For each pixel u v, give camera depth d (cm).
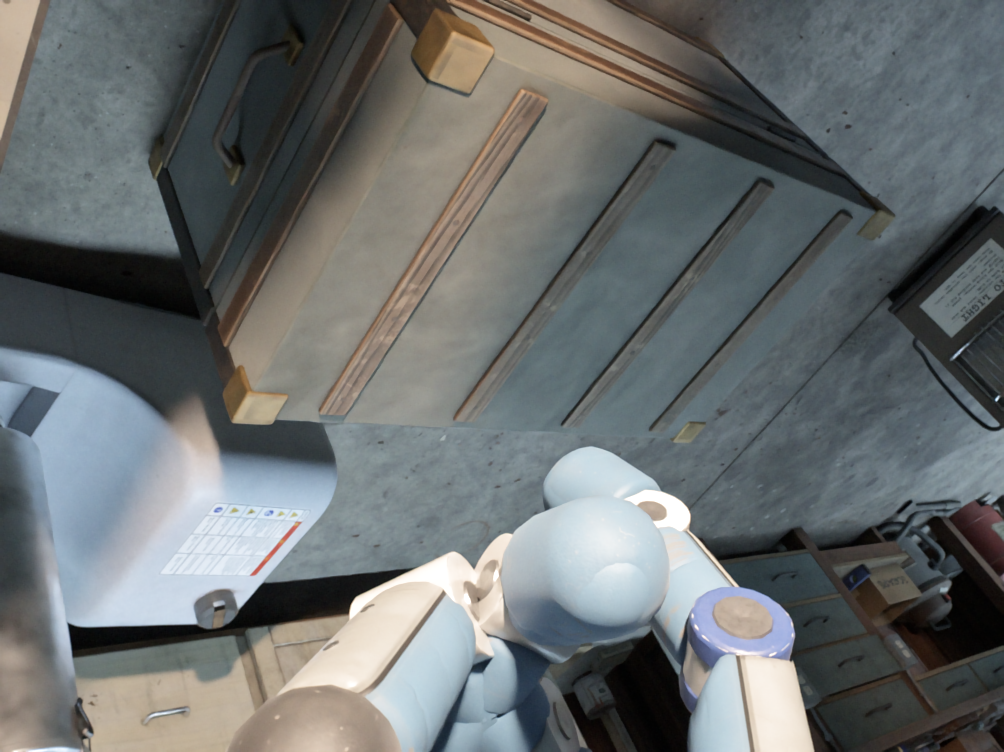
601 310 120.5
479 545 265.8
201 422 137.5
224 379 106.2
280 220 99.8
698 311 131.3
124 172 133.4
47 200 131.1
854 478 372.2
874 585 396.2
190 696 195.8
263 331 101.2
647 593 12.9
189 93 123.3
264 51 102.3
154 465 135.0
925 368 323.8
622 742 315.8
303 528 152.3
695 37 163.0
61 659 103.0
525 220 101.9
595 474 19.8
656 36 142.2
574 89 91.8
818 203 125.7
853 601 362.8
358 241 93.0
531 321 114.2
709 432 281.7
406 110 85.5
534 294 111.8
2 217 129.8
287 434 148.7
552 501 20.2
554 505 20.2
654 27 147.8
